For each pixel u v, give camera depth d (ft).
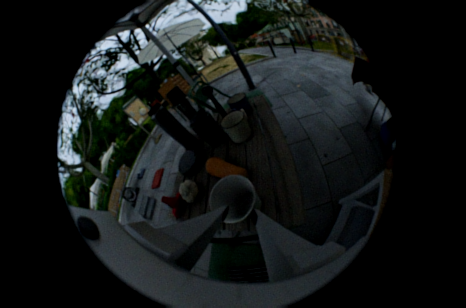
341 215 0.866
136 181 8.081
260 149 1.010
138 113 8.680
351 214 0.632
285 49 12.209
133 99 7.947
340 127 2.053
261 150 0.997
